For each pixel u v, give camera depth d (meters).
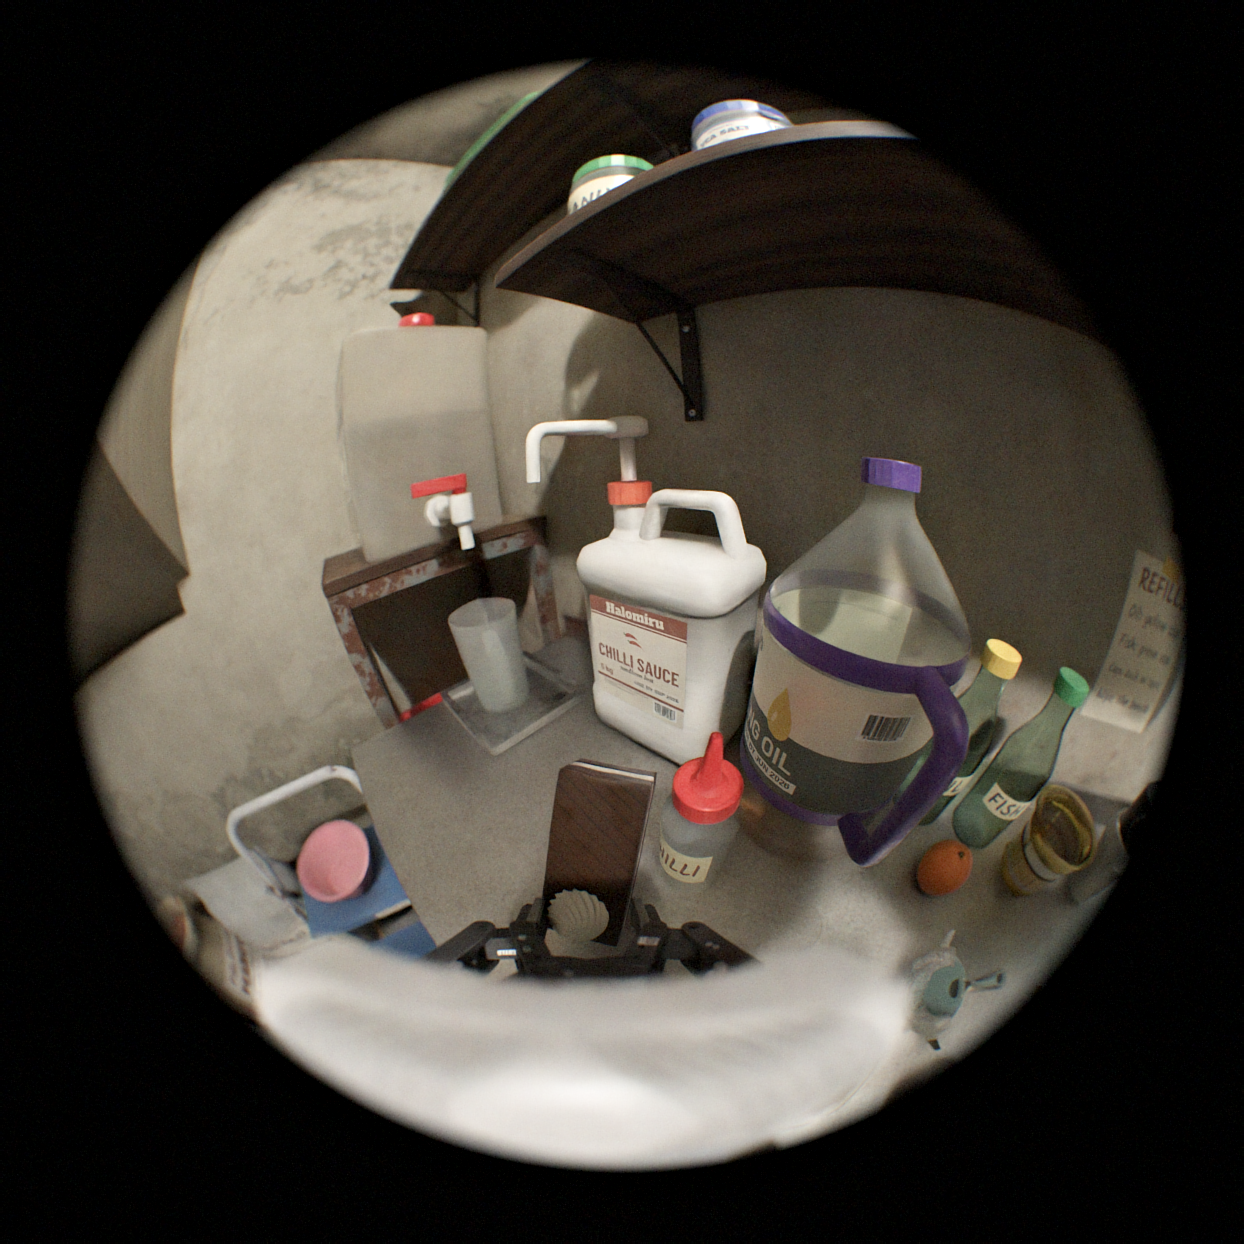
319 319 0.321
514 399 0.542
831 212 0.074
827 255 0.126
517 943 0.090
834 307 0.188
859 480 0.258
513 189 0.201
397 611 0.721
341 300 0.333
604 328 0.363
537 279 0.196
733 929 0.184
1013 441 0.128
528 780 0.353
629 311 0.227
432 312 0.518
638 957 0.086
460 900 0.208
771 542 0.349
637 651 0.336
